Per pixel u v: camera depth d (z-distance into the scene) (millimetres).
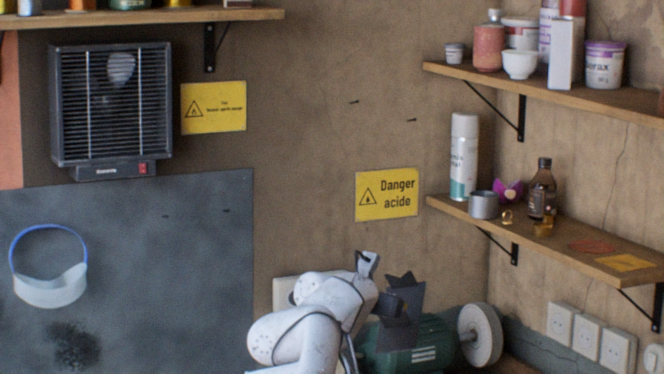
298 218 2610
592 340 2462
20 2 2109
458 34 2693
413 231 2755
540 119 2625
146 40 2321
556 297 2628
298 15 2503
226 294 2569
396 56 2632
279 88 2521
